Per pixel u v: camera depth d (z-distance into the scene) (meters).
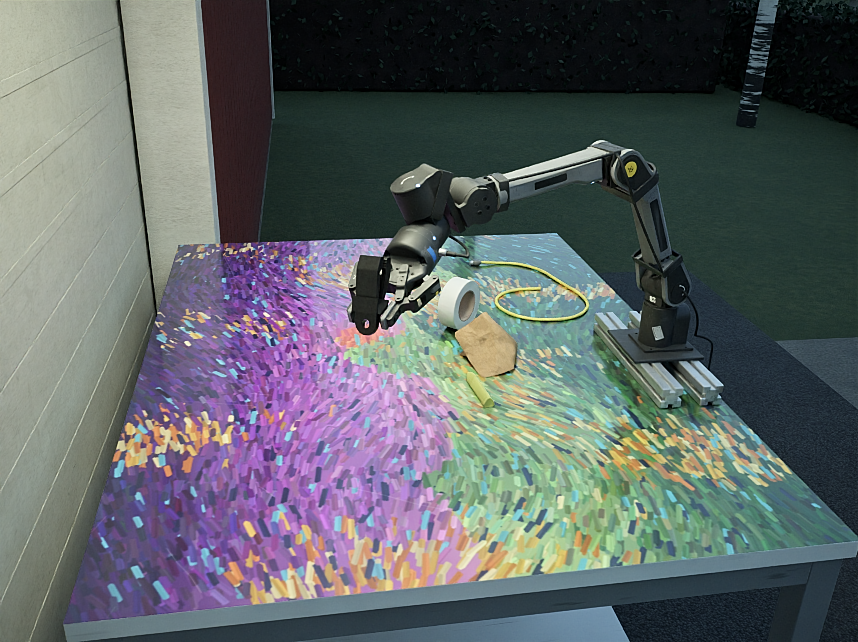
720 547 1.110
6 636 1.118
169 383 1.478
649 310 1.534
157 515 1.137
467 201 1.221
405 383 1.503
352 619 1.040
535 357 1.615
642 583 1.105
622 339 1.594
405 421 1.383
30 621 1.213
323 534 1.111
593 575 1.069
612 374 1.559
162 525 1.118
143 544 1.082
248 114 4.312
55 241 1.415
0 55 1.185
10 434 1.167
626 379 1.542
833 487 2.758
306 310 1.792
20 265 1.231
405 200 1.189
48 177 1.389
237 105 3.555
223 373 1.518
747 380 3.442
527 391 1.489
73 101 1.562
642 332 1.562
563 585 1.067
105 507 1.150
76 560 1.456
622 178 1.335
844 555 1.138
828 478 2.805
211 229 2.232
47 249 1.369
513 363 1.556
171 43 2.026
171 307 1.785
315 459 1.273
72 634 0.960
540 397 1.470
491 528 1.133
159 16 1.997
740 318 4.034
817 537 1.135
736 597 2.269
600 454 1.308
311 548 1.084
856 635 2.154
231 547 1.082
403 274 1.154
